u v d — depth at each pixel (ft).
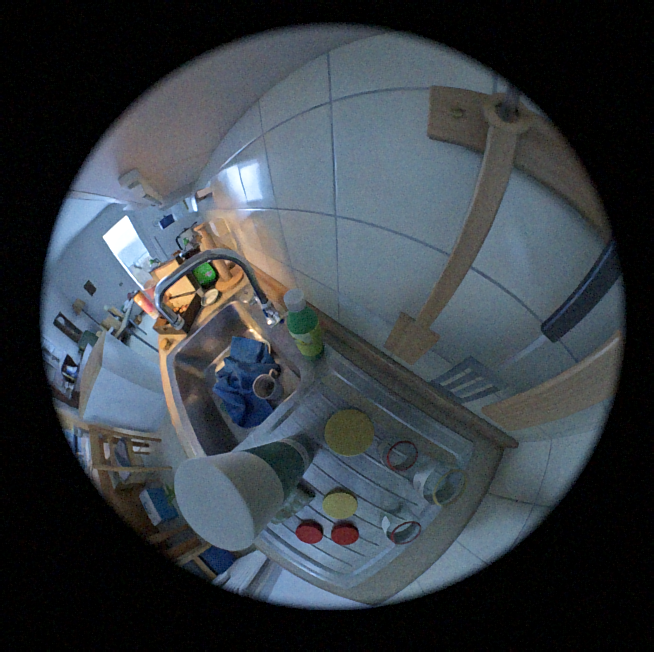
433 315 0.411
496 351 0.402
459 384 0.462
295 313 0.776
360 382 1.082
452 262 0.278
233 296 1.734
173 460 1.808
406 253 0.493
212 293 1.775
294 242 0.921
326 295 1.099
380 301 0.761
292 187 0.594
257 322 1.463
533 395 0.182
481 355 0.473
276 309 1.435
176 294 1.581
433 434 0.768
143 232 4.144
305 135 0.338
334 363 1.186
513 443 0.404
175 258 1.154
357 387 1.060
